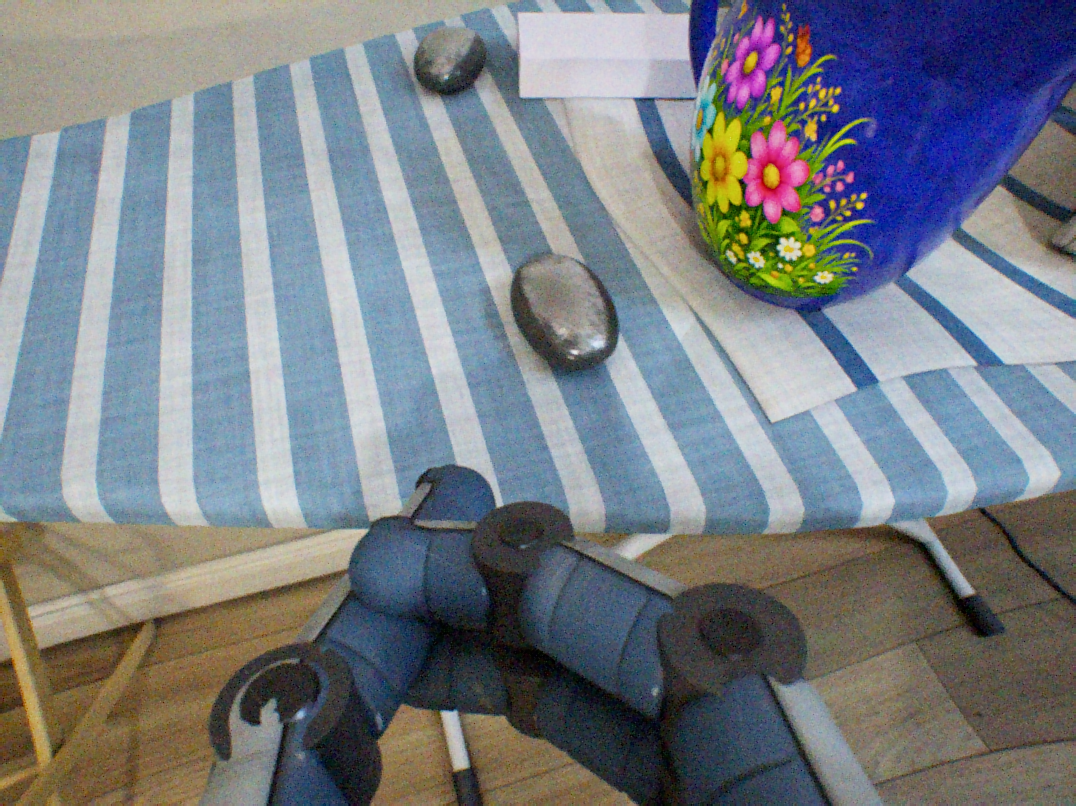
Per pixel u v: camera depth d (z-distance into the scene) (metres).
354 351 0.231
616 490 0.202
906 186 0.176
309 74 0.337
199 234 0.264
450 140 0.306
